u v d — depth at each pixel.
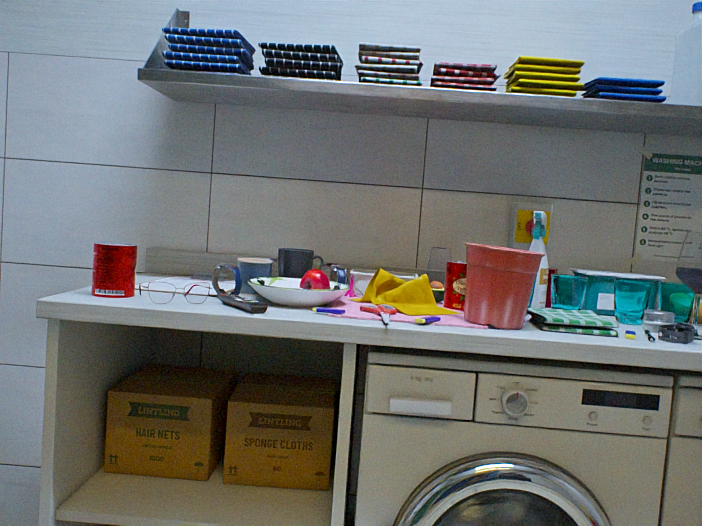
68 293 1.439
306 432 1.616
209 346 1.988
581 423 1.351
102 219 1.975
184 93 1.793
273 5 1.916
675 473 1.375
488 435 1.364
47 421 1.396
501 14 1.894
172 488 1.578
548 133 1.911
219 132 1.945
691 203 1.905
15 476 2.035
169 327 1.328
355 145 1.933
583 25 1.887
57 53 1.947
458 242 1.940
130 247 1.432
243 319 1.321
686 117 1.602
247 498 1.554
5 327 2.007
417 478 1.375
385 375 1.360
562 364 1.379
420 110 1.785
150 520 1.423
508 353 1.306
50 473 1.403
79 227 1.979
